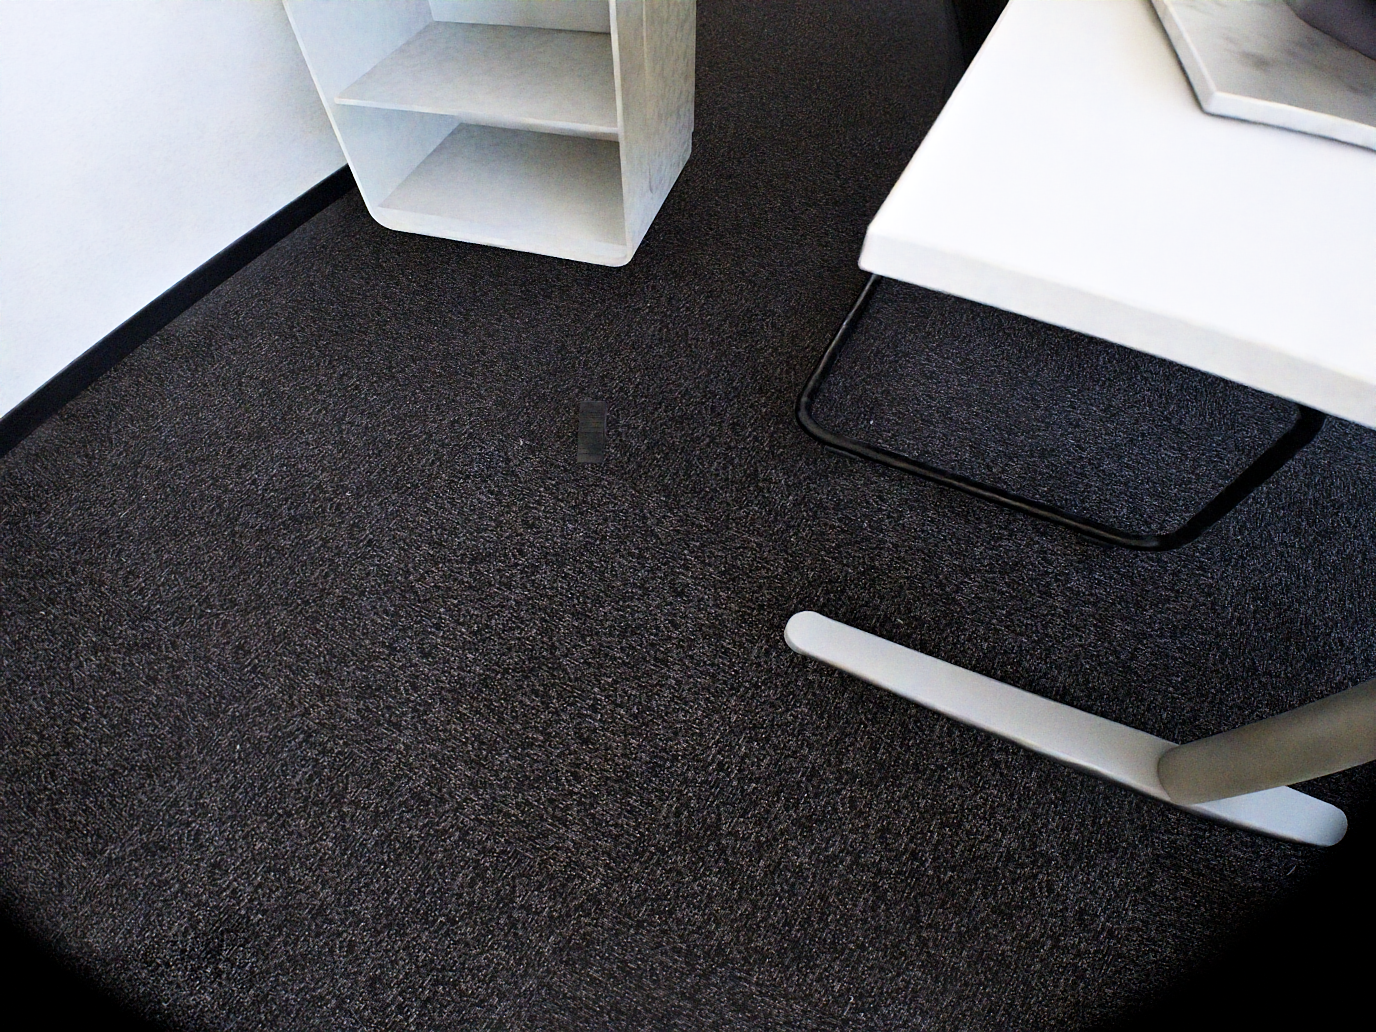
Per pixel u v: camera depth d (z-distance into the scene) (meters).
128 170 1.123
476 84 1.217
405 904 0.721
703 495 1.038
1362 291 0.283
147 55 1.061
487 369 1.208
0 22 0.854
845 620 0.913
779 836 0.757
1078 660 0.863
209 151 1.236
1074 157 0.348
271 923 0.705
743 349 1.216
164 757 0.821
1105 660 0.861
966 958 0.665
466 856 0.753
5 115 0.922
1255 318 0.274
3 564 0.995
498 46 1.311
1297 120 0.358
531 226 1.359
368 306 1.317
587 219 1.366
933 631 0.899
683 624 0.918
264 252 1.432
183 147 1.190
